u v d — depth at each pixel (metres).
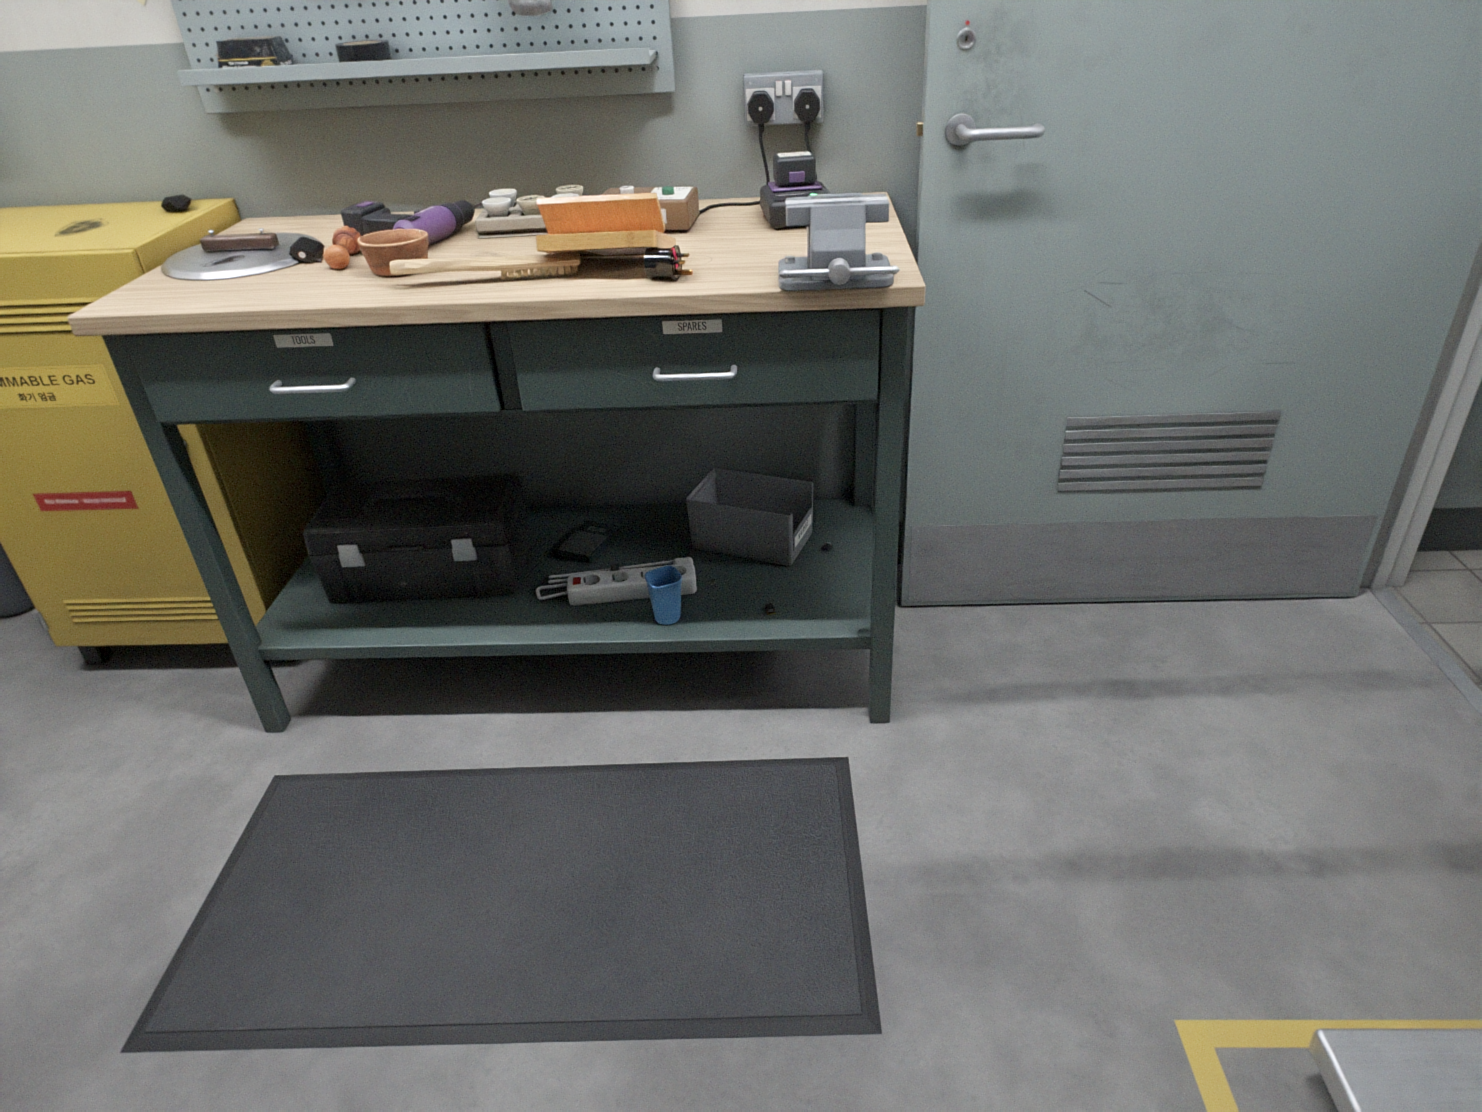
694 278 1.512
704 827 1.716
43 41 1.836
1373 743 1.824
